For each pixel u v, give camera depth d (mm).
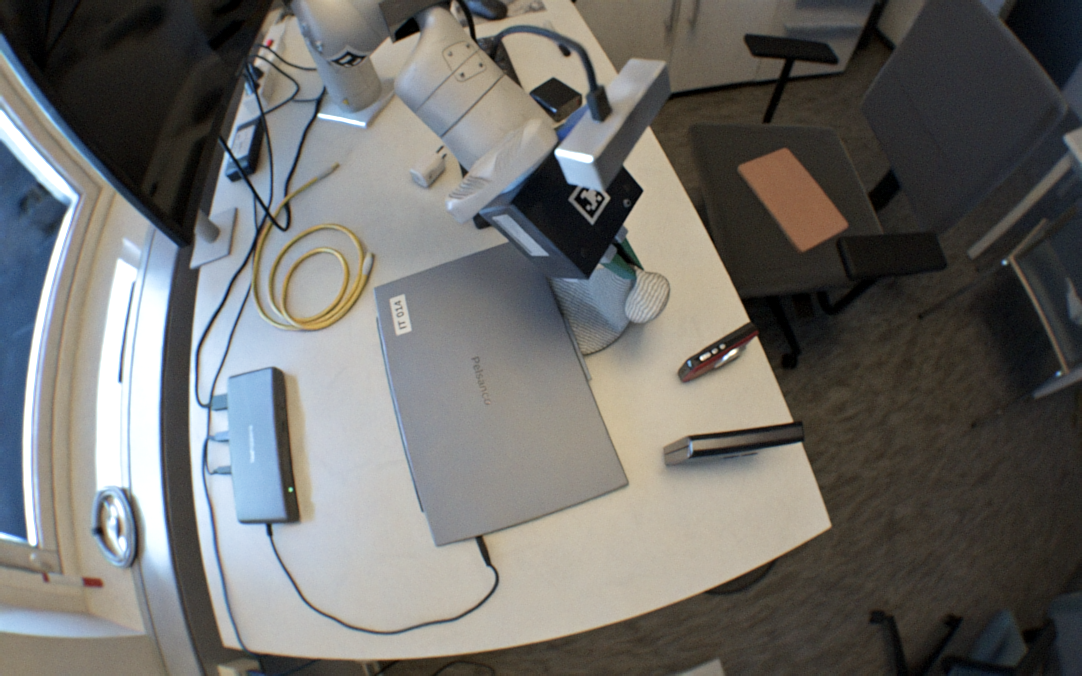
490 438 436
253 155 671
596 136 222
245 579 351
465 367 476
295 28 939
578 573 382
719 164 987
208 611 347
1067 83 1993
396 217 611
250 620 322
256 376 462
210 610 352
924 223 748
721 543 389
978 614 658
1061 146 1732
